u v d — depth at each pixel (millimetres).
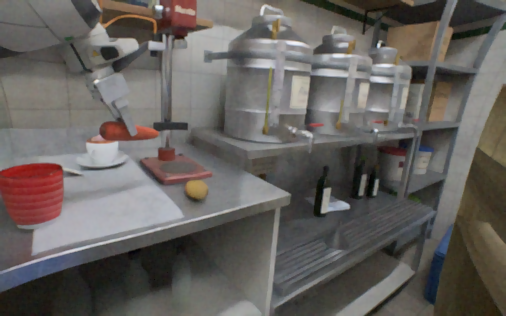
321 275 969
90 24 402
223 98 1263
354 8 1669
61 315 799
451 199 2191
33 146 869
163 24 723
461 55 2070
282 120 977
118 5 716
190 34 1103
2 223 500
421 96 1723
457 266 1349
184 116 1169
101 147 791
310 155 1714
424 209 1527
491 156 1030
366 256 1132
